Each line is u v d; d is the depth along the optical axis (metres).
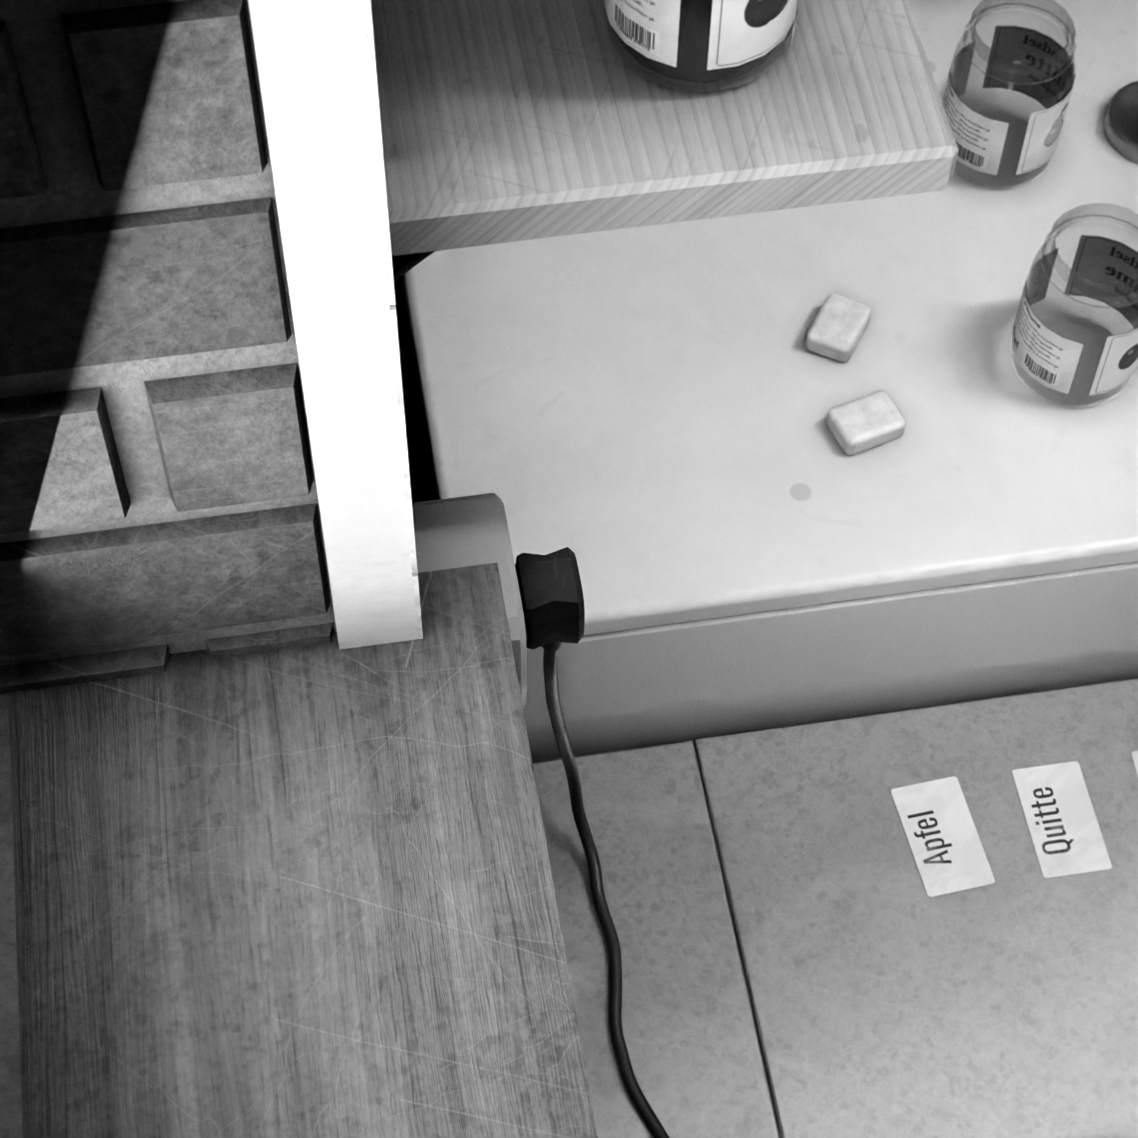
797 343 1.351
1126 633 1.352
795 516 1.284
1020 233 1.398
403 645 0.878
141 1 0.612
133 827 0.836
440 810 0.840
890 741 1.354
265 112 0.641
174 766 0.850
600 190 0.854
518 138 0.867
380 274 0.704
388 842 0.832
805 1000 1.265
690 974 1.273
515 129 0.869
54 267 0.685
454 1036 0.792
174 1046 0.790
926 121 0.871
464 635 0.881
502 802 0.841
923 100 0.877
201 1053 0.789
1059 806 1.329
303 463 0.777
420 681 0.870
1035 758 1.347
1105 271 1.326
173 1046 0.790
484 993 0.800
